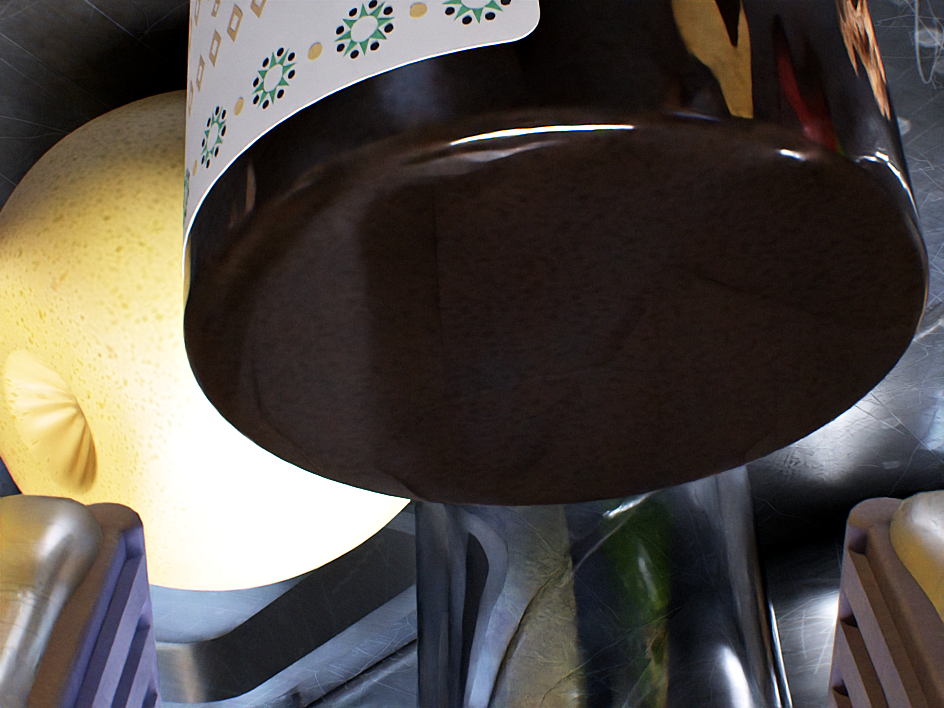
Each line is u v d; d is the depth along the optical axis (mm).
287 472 284
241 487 283
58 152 299
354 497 295
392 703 604
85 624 88
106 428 284
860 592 95
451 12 203
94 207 283
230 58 223
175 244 278
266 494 285
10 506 96
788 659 458
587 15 201
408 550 474
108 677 89
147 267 277
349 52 206
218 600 513
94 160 290
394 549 478
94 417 285
